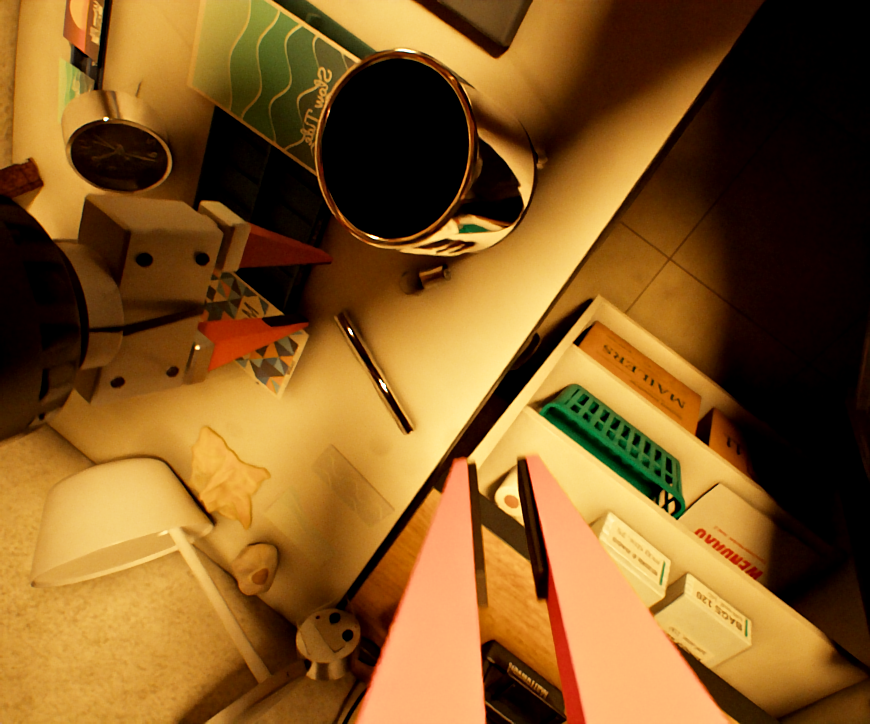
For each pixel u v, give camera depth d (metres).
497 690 0.593
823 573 1.073
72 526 0.610
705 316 1.307
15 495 0.749
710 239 1.232
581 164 0.395
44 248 0.192
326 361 0.565
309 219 0.494
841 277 1.168
